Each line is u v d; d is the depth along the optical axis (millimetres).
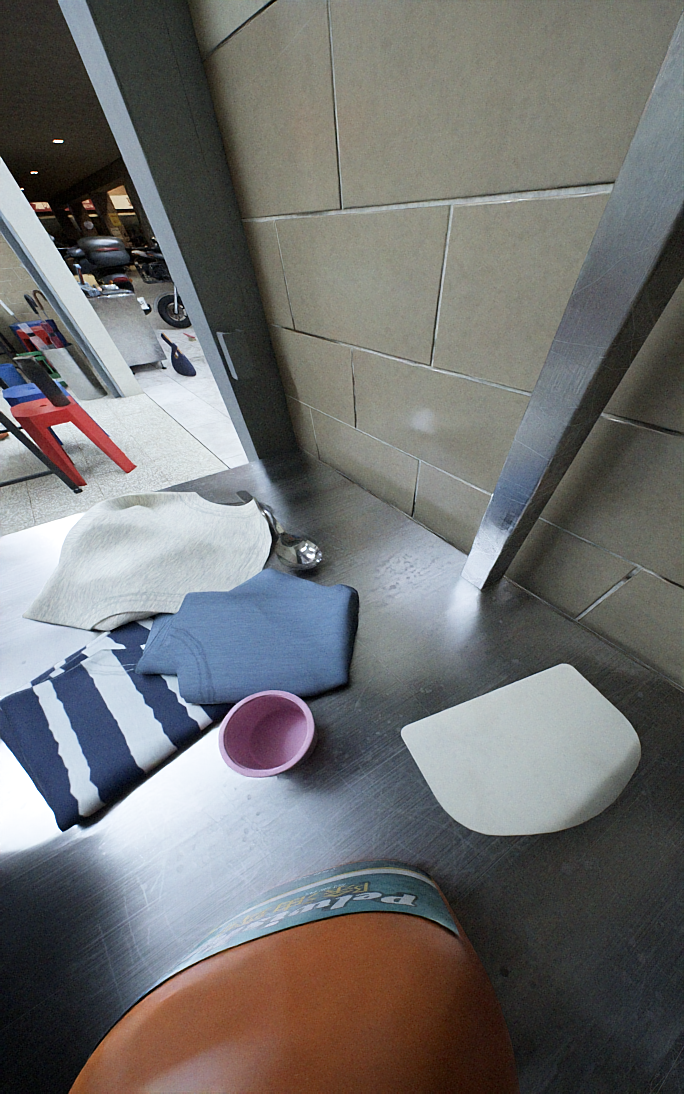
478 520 329
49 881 181
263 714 233
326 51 195
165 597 295
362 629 284
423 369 274
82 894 177
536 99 145
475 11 143
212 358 443
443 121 173
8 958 162
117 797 206
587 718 225
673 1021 141
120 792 204
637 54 120
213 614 276
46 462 1677
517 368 216
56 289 2286
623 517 219
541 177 157
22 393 1846
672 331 153
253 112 257
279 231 310
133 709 237
